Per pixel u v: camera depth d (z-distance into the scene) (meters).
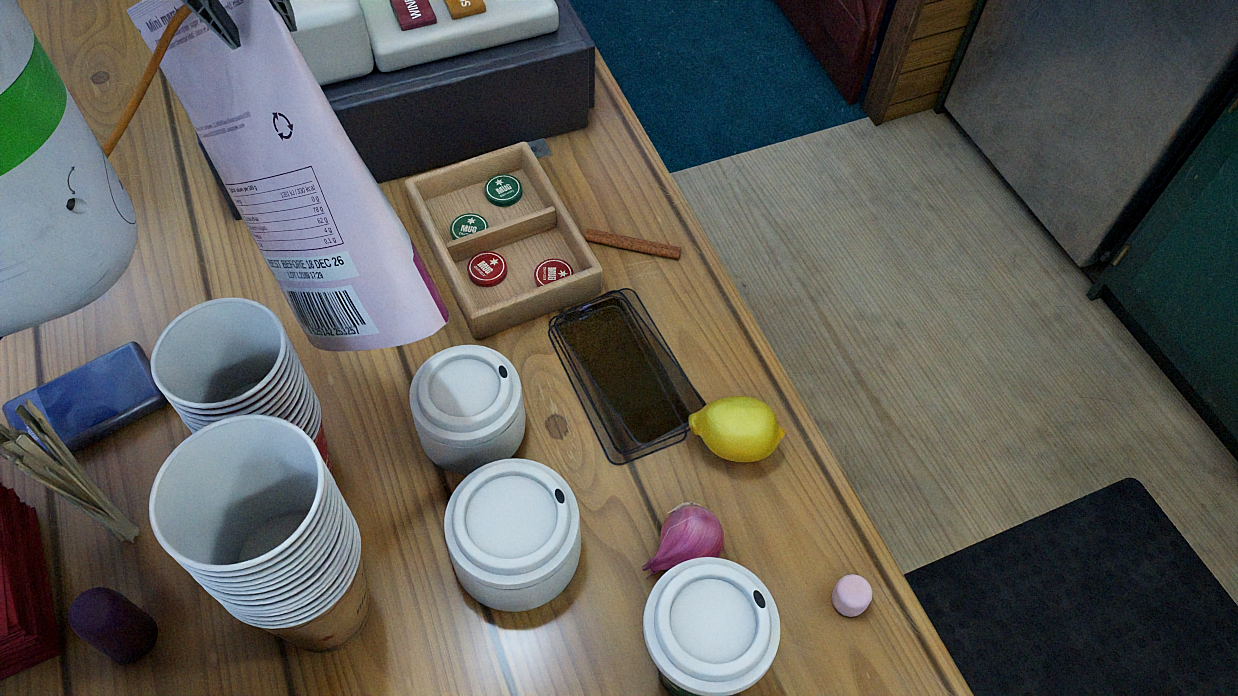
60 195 0.495
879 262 2.065
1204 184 1.645
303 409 0.615
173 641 0.656
